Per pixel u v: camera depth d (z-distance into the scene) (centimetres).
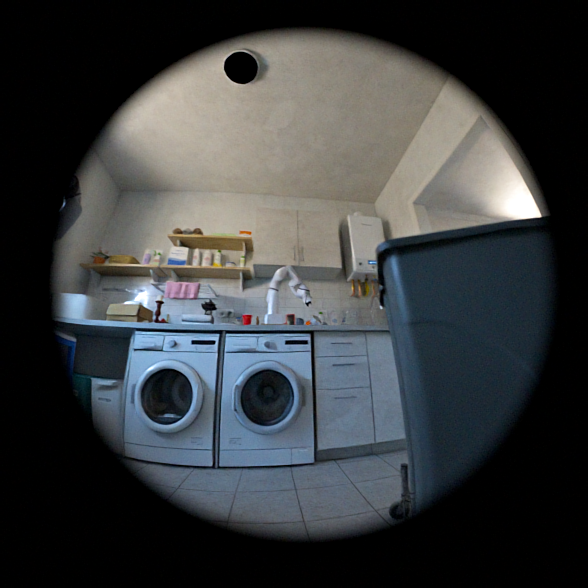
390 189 252.6
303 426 138.1
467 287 43.9
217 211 256.6
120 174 225.7
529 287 39.4
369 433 142.8
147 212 243.6
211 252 223.3
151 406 133.3
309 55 138.6
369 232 241.4
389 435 143.8
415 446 43.2
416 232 202.7
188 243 224.5
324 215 236.0
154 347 141.3
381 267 65.7
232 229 250.7
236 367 145.5
